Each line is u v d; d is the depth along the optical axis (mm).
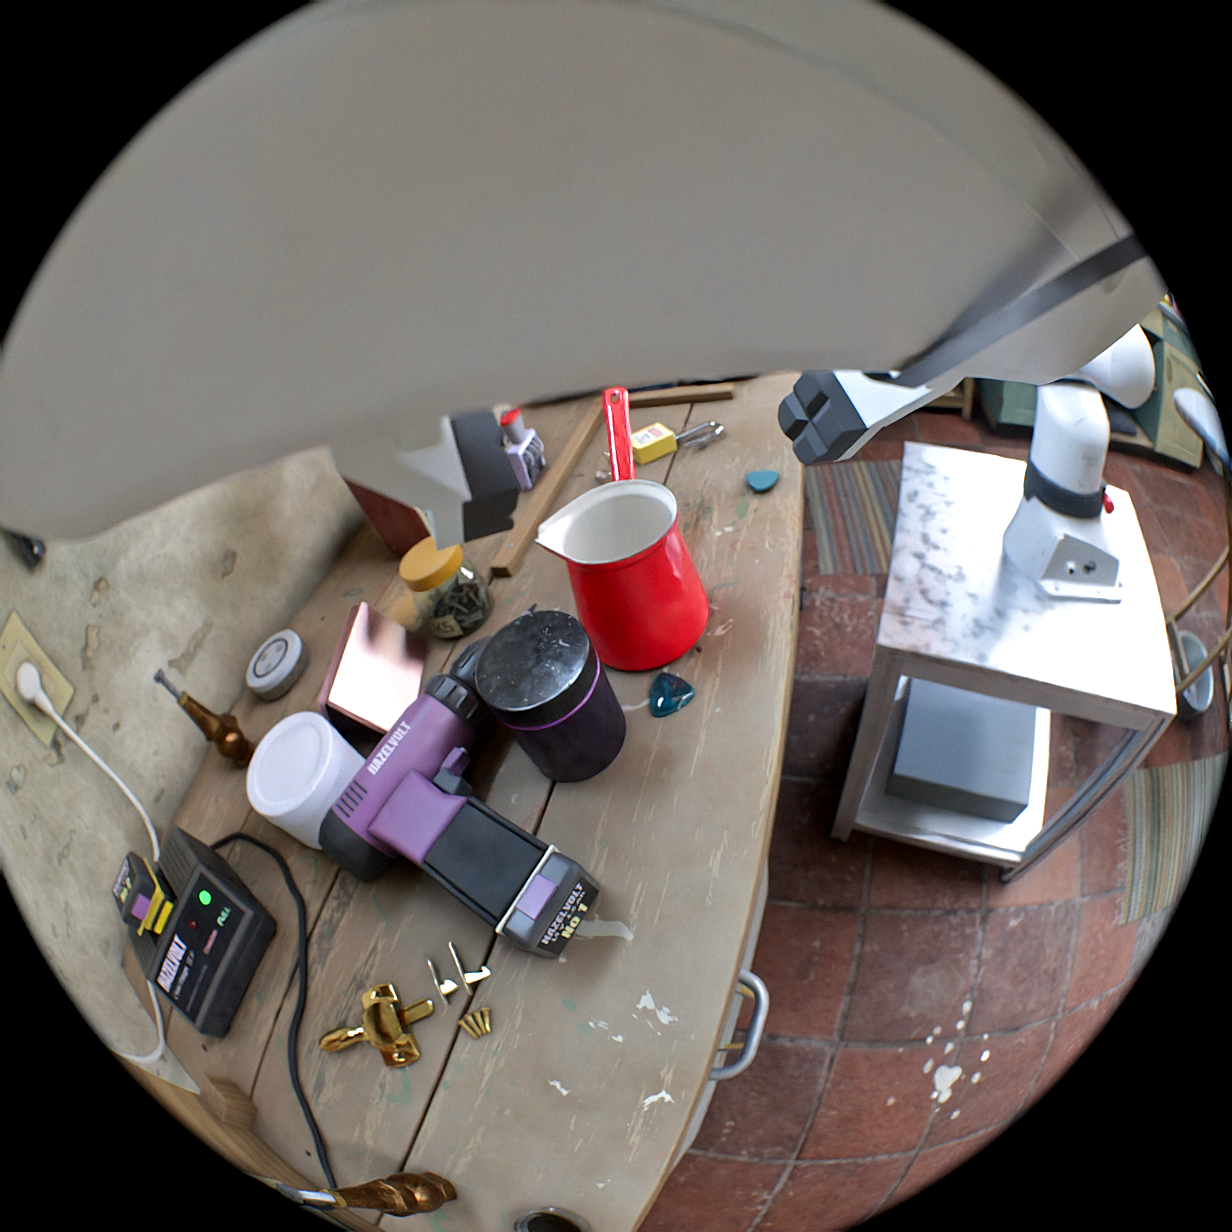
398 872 317
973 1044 550
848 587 1465
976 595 534
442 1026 235
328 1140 169
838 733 1176
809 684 1295
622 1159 158
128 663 386
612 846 294
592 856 293
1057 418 385
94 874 294
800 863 999
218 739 400
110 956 270
